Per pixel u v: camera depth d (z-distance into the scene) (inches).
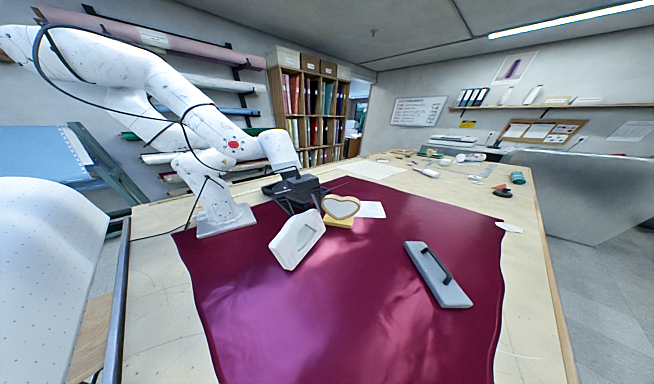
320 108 99.57
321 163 128.22
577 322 37.97
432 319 12.70
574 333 35.97
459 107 101.54
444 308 13.46
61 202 15.56
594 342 34.57
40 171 41.65
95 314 20.46
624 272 50.93
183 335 11.49
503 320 12.75
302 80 83.65
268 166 16.43
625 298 43.38
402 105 130.59
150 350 10.73
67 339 9.51
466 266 17.36
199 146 19.32
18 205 12.52
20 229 11.08
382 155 67.91
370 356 10.66
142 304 13.30
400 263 17.55
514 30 65.22
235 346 10.98
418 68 113.98
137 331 11.65
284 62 74.66
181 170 16.64
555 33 69.12
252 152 13.69
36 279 9.88
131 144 64.06
